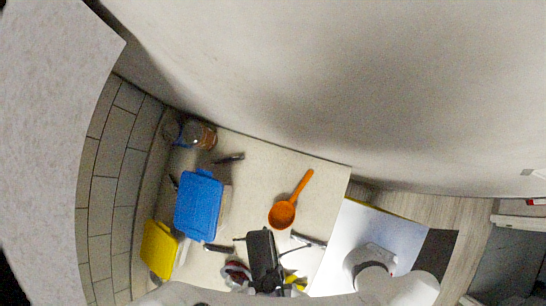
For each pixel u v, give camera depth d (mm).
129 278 387
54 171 64
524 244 971
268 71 145
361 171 642
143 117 458
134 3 82
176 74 215
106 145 336
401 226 601
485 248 1113
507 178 181
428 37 63
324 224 528
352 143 288
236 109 307
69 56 65
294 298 128
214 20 96
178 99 391
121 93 356
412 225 597
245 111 301
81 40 71
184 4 84
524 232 1028
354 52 93
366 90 127
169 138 513
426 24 58
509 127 84
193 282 485
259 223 538
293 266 498
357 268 474
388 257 524
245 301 114
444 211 1292
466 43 55
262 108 253
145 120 469
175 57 162
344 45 90
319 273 577
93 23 76
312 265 496
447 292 1051
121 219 396
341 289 553
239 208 552
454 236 1211
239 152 596
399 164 332
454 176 286
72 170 85
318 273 577
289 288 160
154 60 184
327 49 98
